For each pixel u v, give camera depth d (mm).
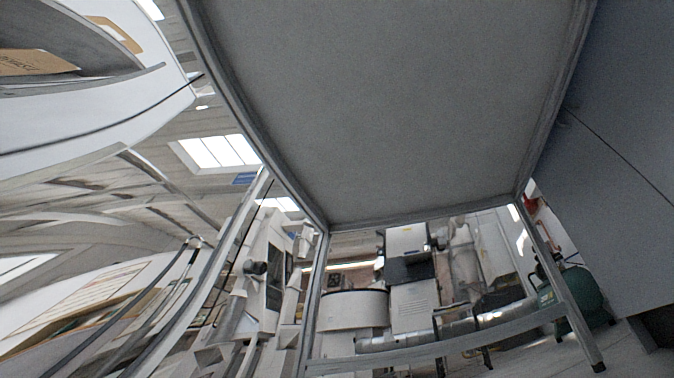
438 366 1022
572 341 980
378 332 1692
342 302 1627
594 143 620
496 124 698
